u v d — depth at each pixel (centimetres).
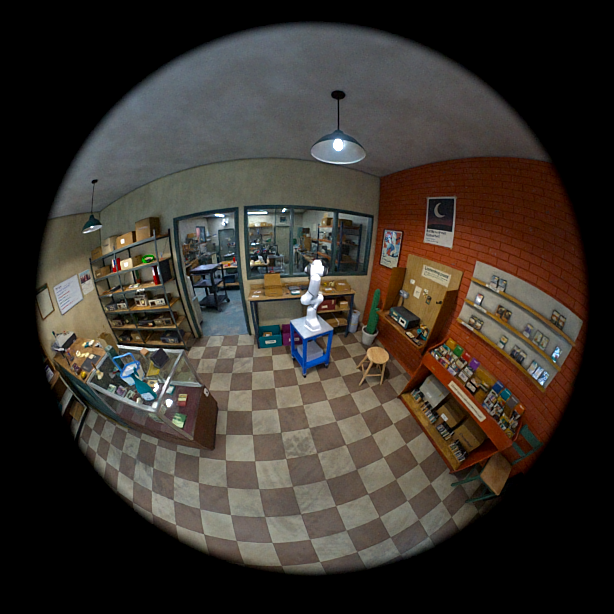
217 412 122.6
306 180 181.2
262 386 169.6
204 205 157.7
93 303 82.2
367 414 137.1
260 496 50.1
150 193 112.3
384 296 243.7
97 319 90.4
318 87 35.6
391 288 193.5
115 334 137.4
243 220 184.7
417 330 153.5
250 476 67.3
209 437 83.3
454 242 111.5
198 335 233.5
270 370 195.6
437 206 119.6
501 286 64.4
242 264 210.3
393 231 202.2
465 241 98.1
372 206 220.0
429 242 144.6
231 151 116.6
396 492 46.9
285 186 178.7
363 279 274.9
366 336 243.4
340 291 233.0
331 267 252.4
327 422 130.9
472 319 96.4
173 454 56.2
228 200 166.1
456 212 99.0
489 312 75.7
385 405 145.0
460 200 89.1
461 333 111.0
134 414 48.6
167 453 53.1
